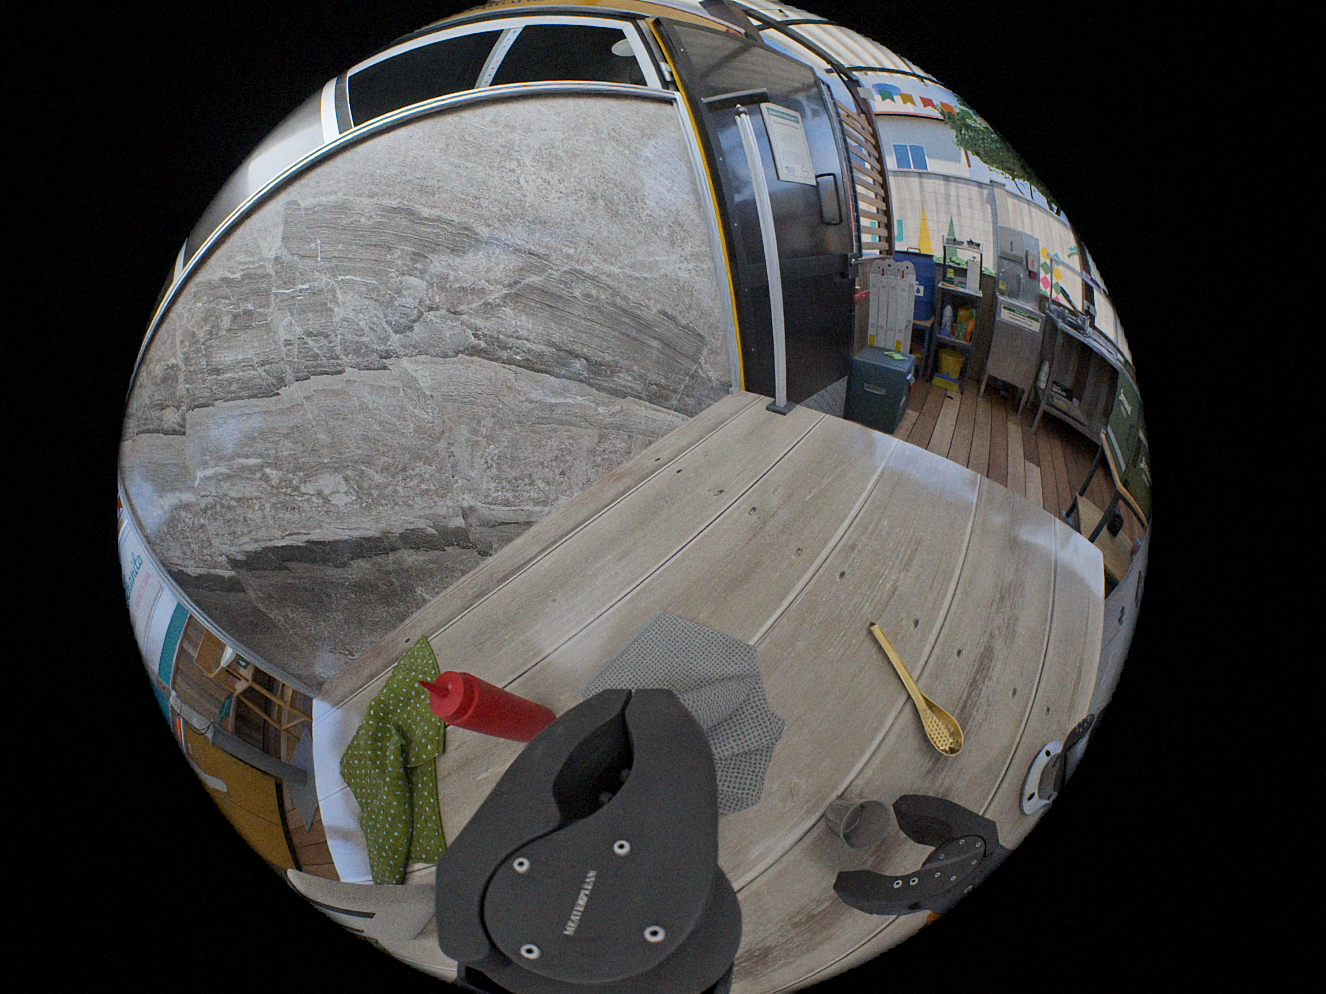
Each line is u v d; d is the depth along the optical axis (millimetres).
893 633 287
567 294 467
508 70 400
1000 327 1026
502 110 222
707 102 264
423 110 152
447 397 431
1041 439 986
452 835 217
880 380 1392
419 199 255
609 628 420
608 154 357
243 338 178
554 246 411
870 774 188
